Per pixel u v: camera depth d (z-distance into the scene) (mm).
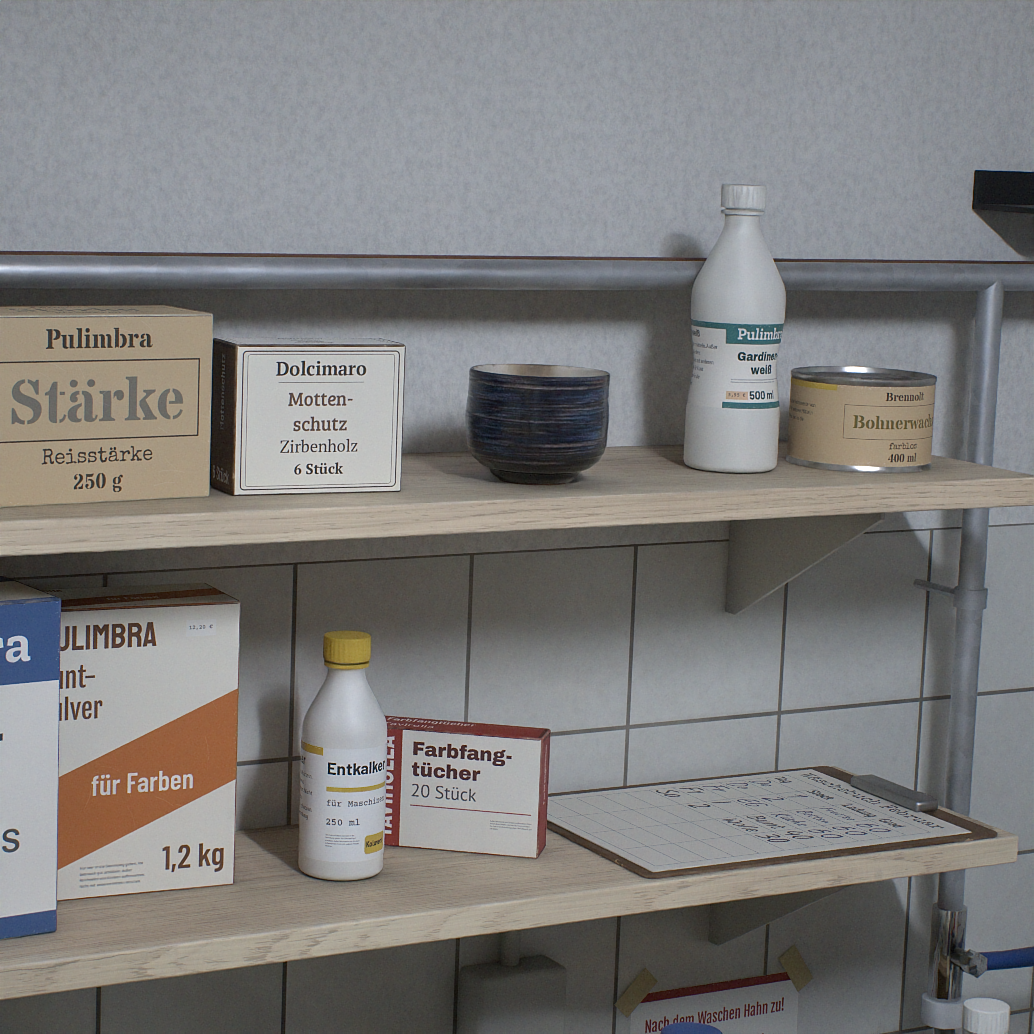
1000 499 1991
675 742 2171
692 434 1964
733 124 2108
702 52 2084
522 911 1832
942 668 2300
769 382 1955
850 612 2241
